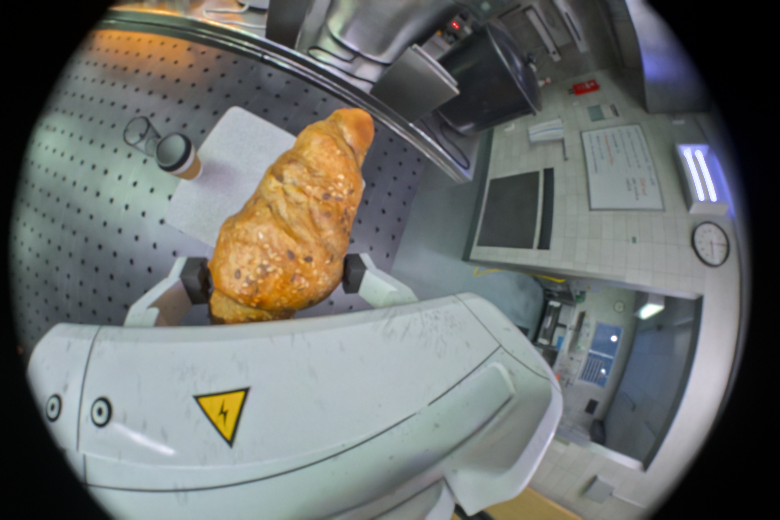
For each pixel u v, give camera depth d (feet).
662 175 1.456
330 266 0.262
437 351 0.202
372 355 0.177
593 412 7.274
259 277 0.211
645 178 1.881
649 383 2.861
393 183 1.602
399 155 1.604
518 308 10.031
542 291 12.813
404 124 1.693
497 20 2.347
